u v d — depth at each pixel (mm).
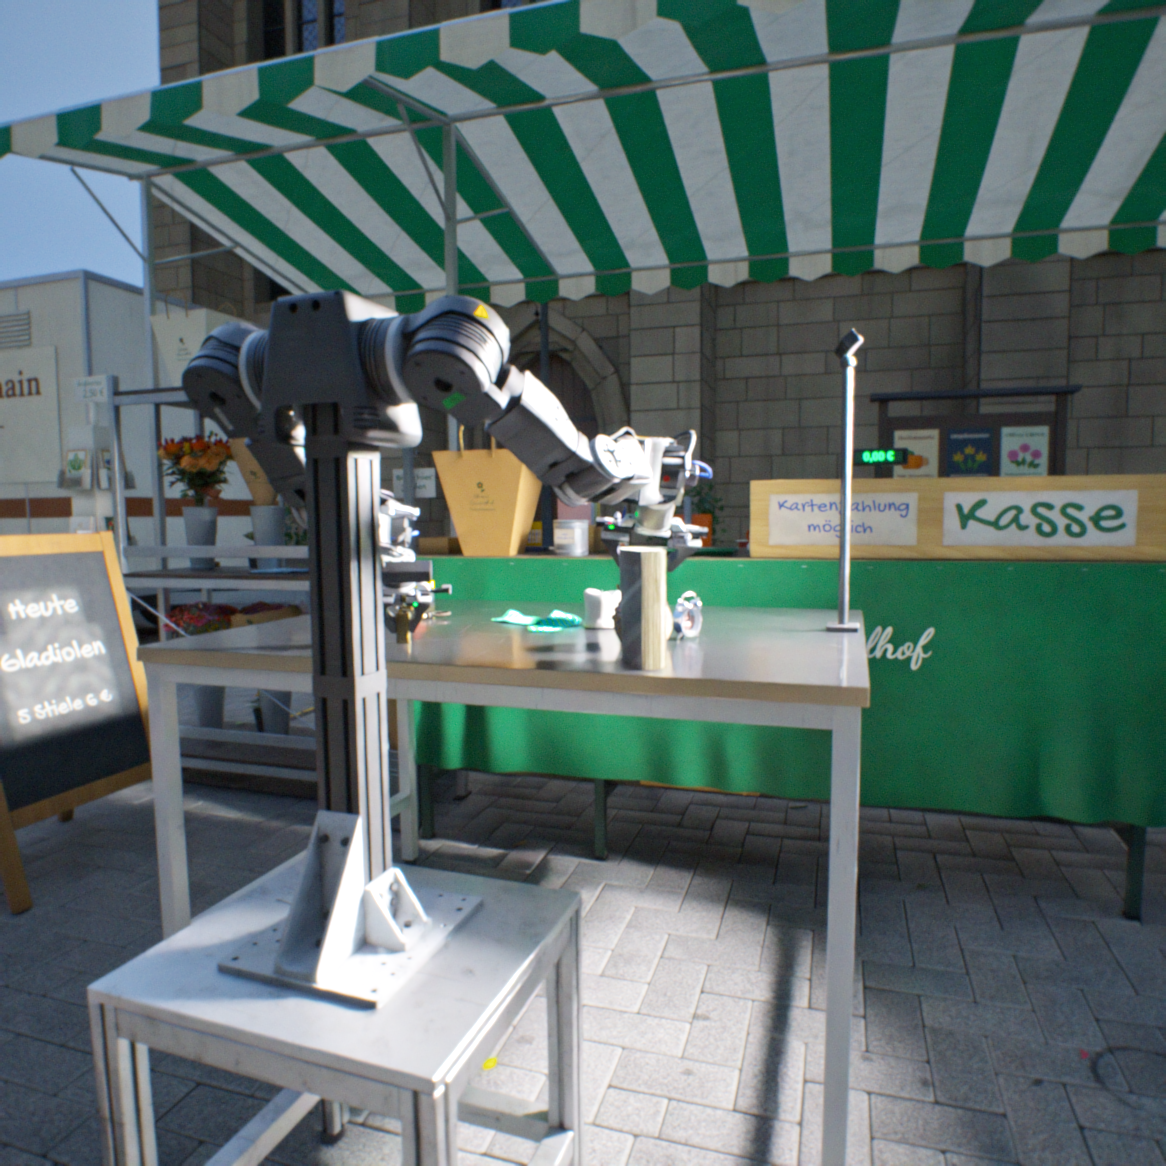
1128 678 1860
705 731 2170
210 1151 1249
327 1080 787
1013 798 1935
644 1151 1250
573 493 1003
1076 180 2815
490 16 1850
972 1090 1370
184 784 3033
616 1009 1628
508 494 2290
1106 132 2554
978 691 1959
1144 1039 1491
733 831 2545
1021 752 1932
